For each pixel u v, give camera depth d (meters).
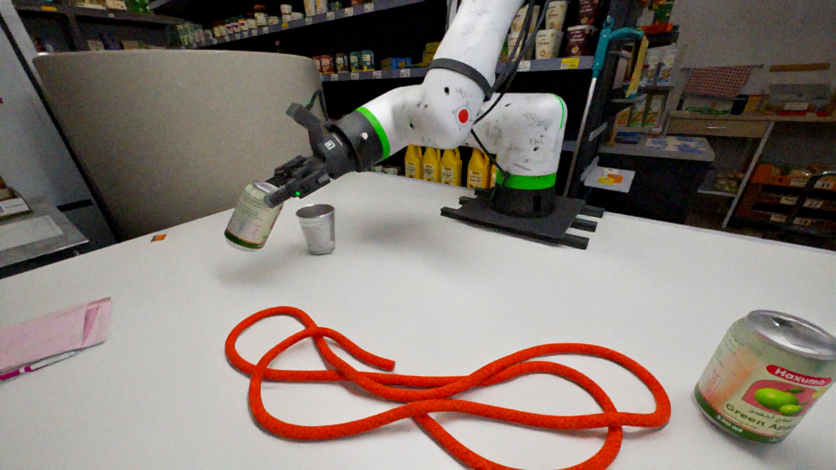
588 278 0.527
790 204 2.291
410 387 0.349
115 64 0.775
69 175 1.158
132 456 0.293
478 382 0.335
